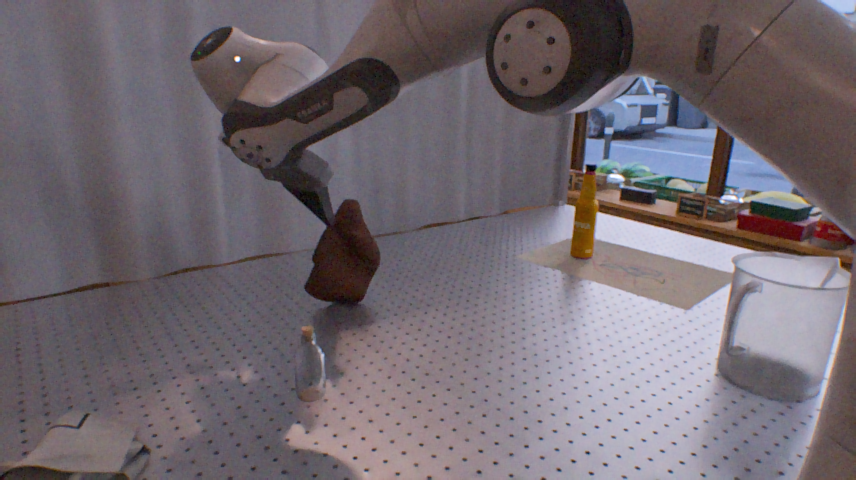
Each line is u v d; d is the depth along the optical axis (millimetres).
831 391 462
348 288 1035
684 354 883
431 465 622
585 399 755
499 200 1725
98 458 576
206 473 603
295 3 1196
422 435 673
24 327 929
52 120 1008
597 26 423
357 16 1304
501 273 1224
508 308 1042
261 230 1299
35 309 998
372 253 1046
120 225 1102
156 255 1154
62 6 969
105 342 884
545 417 713
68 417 612
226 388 764
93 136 1043
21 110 969
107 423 628
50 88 995
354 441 660
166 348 869
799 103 391
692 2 415
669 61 442
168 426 681
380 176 1452
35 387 757
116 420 643
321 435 670
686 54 429
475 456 638
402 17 552
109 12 1001
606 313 1029
